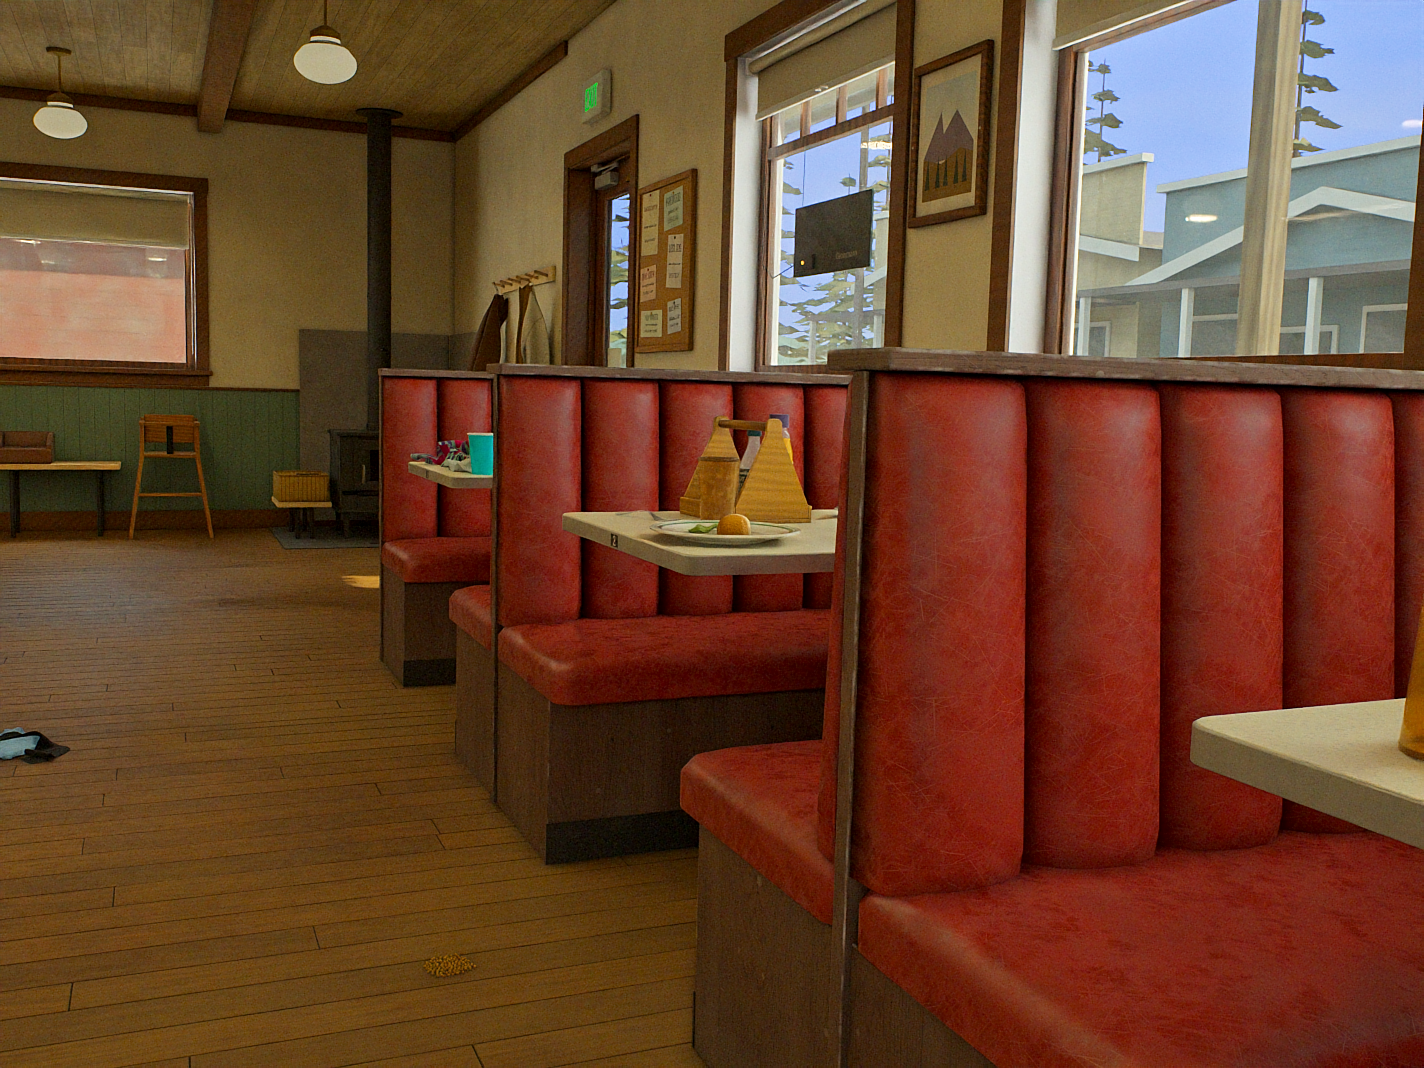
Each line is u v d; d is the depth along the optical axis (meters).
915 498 1.447
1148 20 2.958
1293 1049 1.142
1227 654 1.605
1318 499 1.679
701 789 1.946
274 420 8.962
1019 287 3.278
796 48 4.423
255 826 2.972
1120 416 1.545
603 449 3.123
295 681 4.421
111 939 2.355
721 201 4.930
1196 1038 1.141
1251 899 1.450
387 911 2.514
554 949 2.364
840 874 1.550
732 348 4.882
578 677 2.669
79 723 3.812
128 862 2.730
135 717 3.896
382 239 8.638
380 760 3.520
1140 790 1.551
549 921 2.488
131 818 3.004
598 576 3.129
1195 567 1.603
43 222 8.357
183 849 2.815
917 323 3.678
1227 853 1.602
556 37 6.652
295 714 3.982
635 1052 2.006
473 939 2.397
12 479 8.048
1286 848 1.623
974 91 3.381
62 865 2.704
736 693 2.814
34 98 8.189
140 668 4.554
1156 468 1.575
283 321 8.919
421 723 3.917
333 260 9.003
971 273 3.431
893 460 1.453
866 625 1.499
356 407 9.134
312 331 8.967
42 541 7.945
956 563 1.453
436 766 3.479
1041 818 1.545
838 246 4.301
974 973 1.312
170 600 5.964
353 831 2.957
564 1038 2.041
